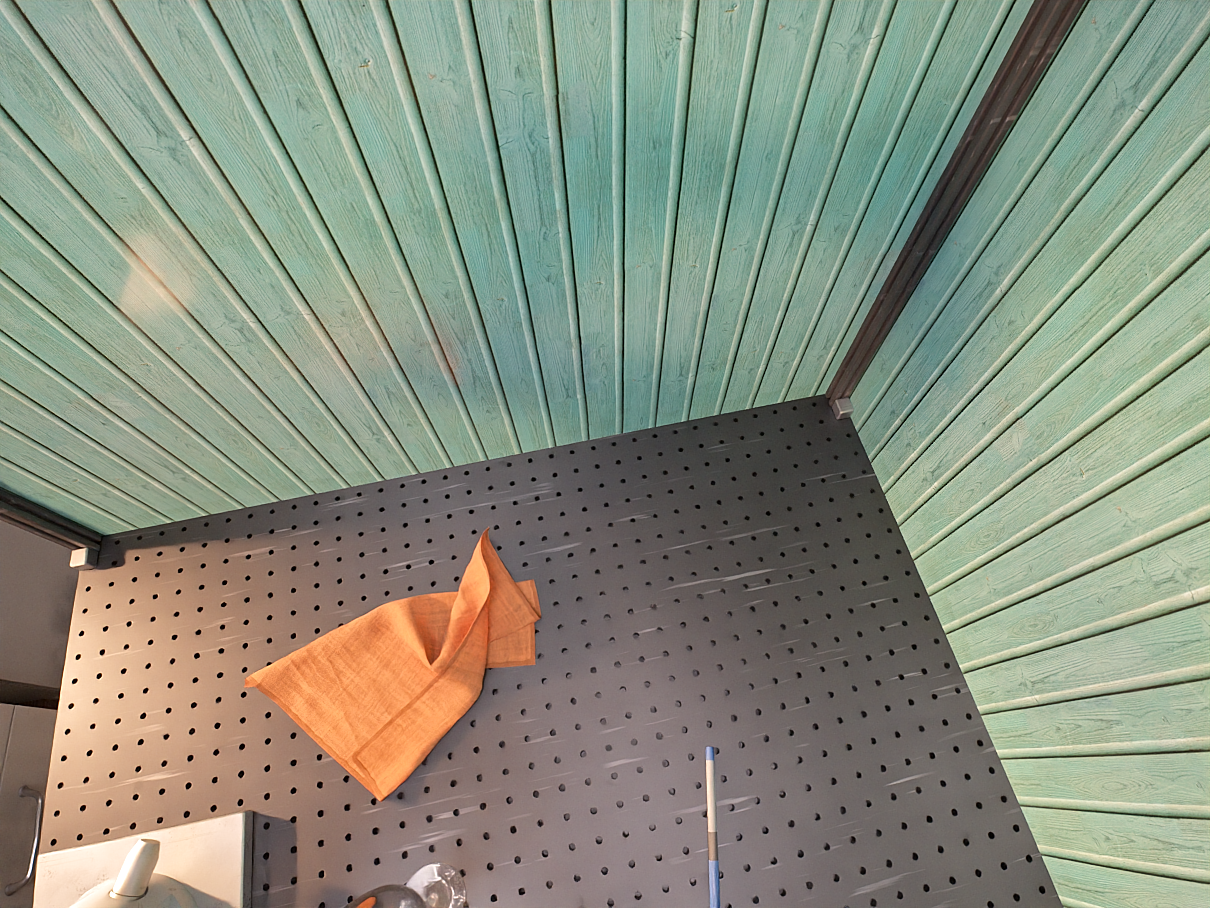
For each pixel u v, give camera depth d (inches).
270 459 25.96
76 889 21.75
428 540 28.38
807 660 25.73
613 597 27.00
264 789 23.81
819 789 23.61
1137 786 17.67
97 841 23.05
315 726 24.76
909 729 24.50
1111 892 19.37
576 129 15.76
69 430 21.61
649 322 23.36
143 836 22.51
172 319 18.29
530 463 29.89
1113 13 14.04
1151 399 15.09
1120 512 16.58
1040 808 22.11
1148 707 16.83
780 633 26.23
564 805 23.49
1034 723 21.60
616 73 14.69
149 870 20.56
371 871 22.59
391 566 27.72
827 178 18.95
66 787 23.87
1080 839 20.37
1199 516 14.46
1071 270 16.62
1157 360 14.75
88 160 13.76
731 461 29.81
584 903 22.10
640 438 30.41
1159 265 14.25
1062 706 20.10
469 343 22.21
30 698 54.62
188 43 12.22
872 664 25.62
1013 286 18.76
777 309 24.33
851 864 22.51
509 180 16.66
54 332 17.74
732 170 17.94
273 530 28.72
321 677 25.54
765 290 23.13
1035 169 17.11
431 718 24.76
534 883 22.38
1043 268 17.52
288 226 16.41
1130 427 15.81
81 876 21.94
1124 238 14.96
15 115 12.60
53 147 13.34
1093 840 19.79
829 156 18.21
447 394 24.63
